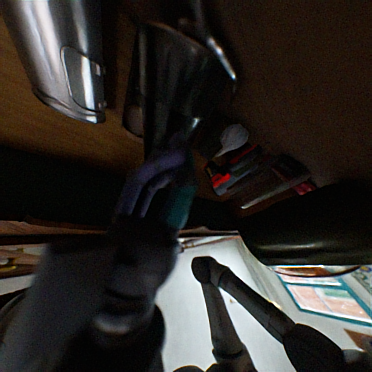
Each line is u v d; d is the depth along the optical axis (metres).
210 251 2.709
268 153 0.242
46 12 0.093
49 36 0.102
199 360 1.395
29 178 0.260
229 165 0.293
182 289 1.809
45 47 0.106
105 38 0.166
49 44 0.105
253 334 1.995
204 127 0.306
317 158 0.091
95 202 0.310
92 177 0.354
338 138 0.056
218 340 0.237
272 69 0.051
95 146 0.308
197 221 0.514
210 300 0.279
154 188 0.079
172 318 1.507
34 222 0.175
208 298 0.286
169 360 1.259
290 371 1.945
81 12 0.101
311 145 0.081
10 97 0.204
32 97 0.208
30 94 0.205
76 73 0.126
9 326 0.091
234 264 2.896
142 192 0.077
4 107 0.215
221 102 0.171
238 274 2.745
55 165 0.313
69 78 0.127
